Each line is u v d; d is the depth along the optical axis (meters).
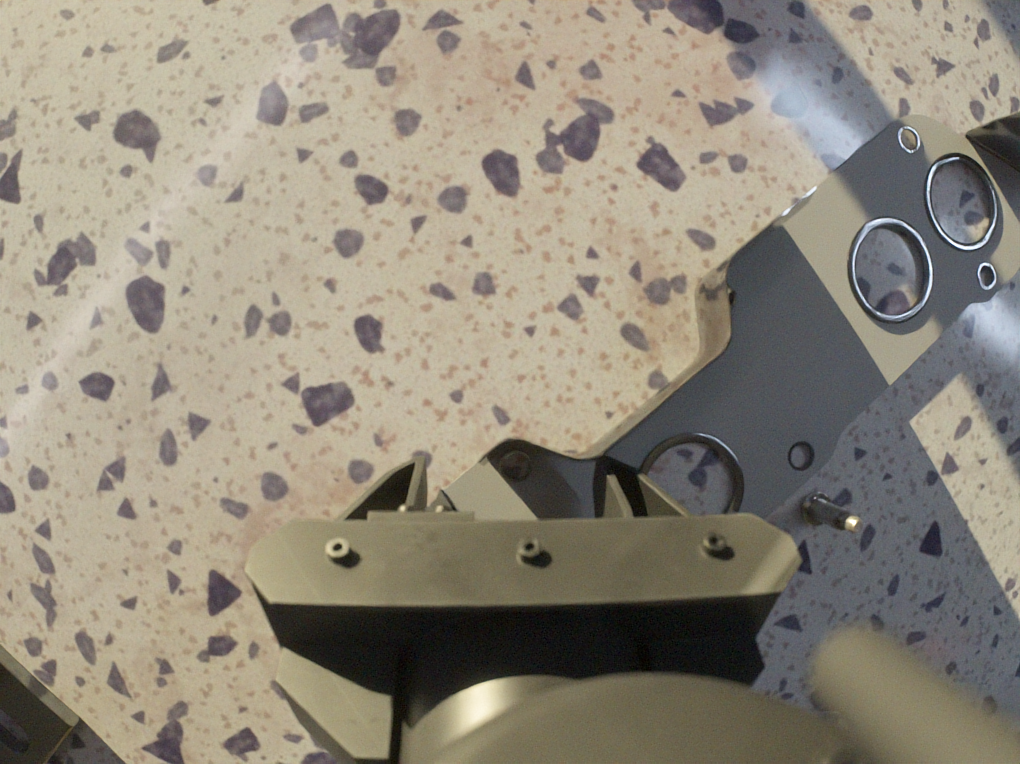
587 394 0.216
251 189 0.202
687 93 0.215
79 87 0.193
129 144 0.196
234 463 0.206
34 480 0.198
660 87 0.214
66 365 0.198
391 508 0.189
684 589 0.117
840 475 0.228
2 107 0.190
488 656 0.122
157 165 0.198
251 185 0.202
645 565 0.121
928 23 0.224
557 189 0.212
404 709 0.129
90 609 0.202
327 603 0.112
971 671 0.241
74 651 0.202
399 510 0.136
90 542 0.201
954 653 0.239
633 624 0.136
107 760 0.205
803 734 0.054
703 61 0.215
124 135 0.196
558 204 0.212
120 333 0.199
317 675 0.132
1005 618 0.241
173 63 0.196
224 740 0.209
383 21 0.203
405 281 0.209
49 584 0.200
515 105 0.209
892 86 0.223
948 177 0.227
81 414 0.199
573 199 0.213
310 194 0.204
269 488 0.207
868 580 0.232
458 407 0.212
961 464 0.234
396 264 0.208
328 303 0.206
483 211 0.210
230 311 0.203
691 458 0.221
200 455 0.204
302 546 0.122
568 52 0.210
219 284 0.202
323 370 0.207
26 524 0.198
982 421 0.234
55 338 0.197
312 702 0.127
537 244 0.212
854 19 0.220
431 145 0.207
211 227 0.201
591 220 0.214
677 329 0.219
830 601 0.230
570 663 0.121
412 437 0.211
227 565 0.207
